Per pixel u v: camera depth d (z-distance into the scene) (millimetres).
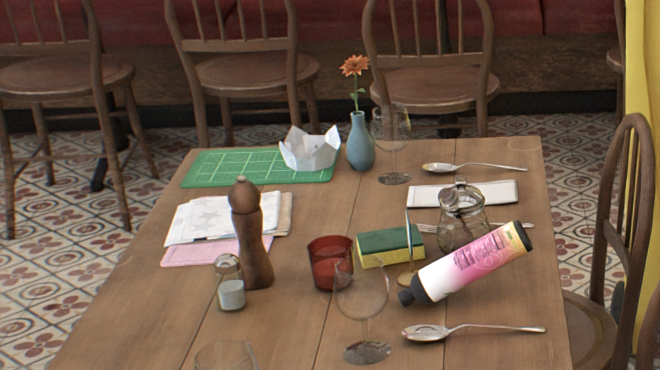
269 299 1683
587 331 2134
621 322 1953
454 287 1634
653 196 1880
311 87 3839
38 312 3159
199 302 1679
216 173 2121
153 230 1906
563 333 1580
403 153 2211
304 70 3647
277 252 1824
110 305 1677
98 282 3309
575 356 2054
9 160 3527
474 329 1593
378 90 3311
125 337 1593
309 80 3613
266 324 1616
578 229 3582
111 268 3387
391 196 2021
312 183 2080
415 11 3183
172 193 2046
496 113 4554
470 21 4324
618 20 3521
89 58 3772
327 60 4372
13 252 3496
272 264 1786
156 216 1957
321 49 4352
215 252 1821
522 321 1611
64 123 4425
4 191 3548
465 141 2268
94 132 4430
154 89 4363
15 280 3331
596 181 3936
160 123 4455
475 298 1675
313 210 1970
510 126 4451
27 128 4421
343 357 1532
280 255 1814
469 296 1681
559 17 4349
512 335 1577
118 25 4229
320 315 1637
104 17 4255
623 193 2137
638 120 1981
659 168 2618
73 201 3835
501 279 1728
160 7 4378
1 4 4405
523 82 4474
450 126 3722
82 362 1538
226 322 1624
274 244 1851
